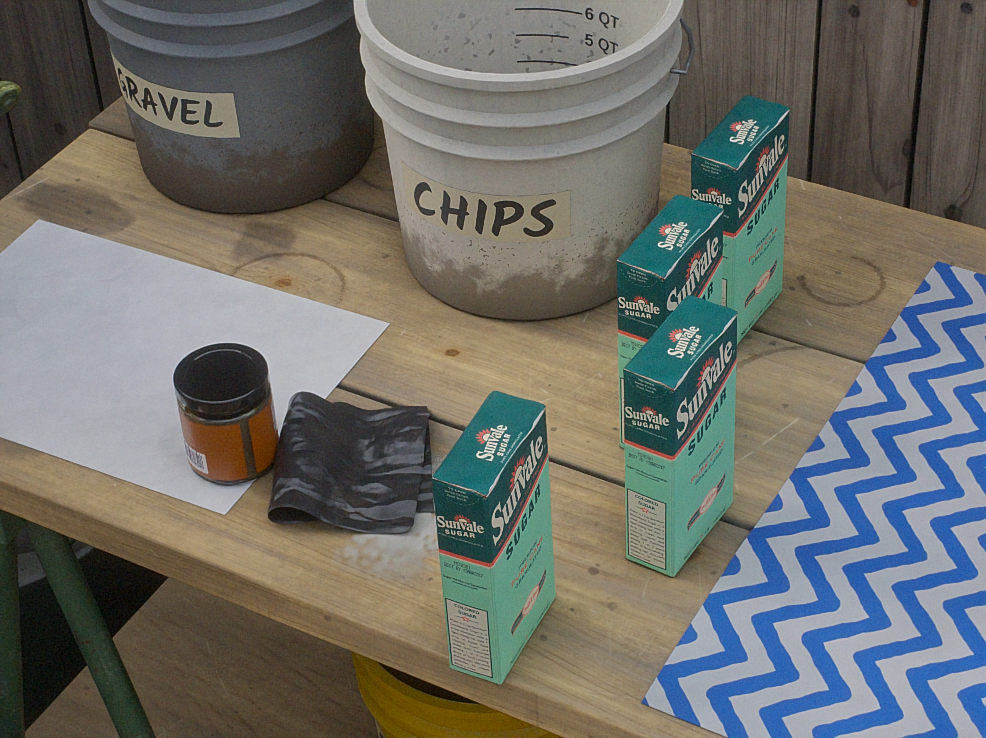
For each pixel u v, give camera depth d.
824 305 1.671
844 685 1.365
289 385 1.624
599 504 1.508
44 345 1.677
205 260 1.755
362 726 2.009
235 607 2.137
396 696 1.744
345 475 1.532
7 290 1.735
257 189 1.781
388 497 1.513
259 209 1.796
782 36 1.807
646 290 1.440
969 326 1.640
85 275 1.746
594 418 1.579
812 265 1.711
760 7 1.800
